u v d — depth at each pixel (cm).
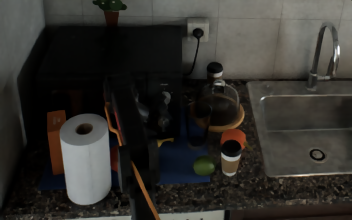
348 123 194.5
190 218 141.5
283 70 193.0
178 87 145.7
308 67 194.3
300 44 188.3
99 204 130.1
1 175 126.8
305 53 190.7
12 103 134.3
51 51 149.9
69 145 118.9
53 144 132.2
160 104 129.6
